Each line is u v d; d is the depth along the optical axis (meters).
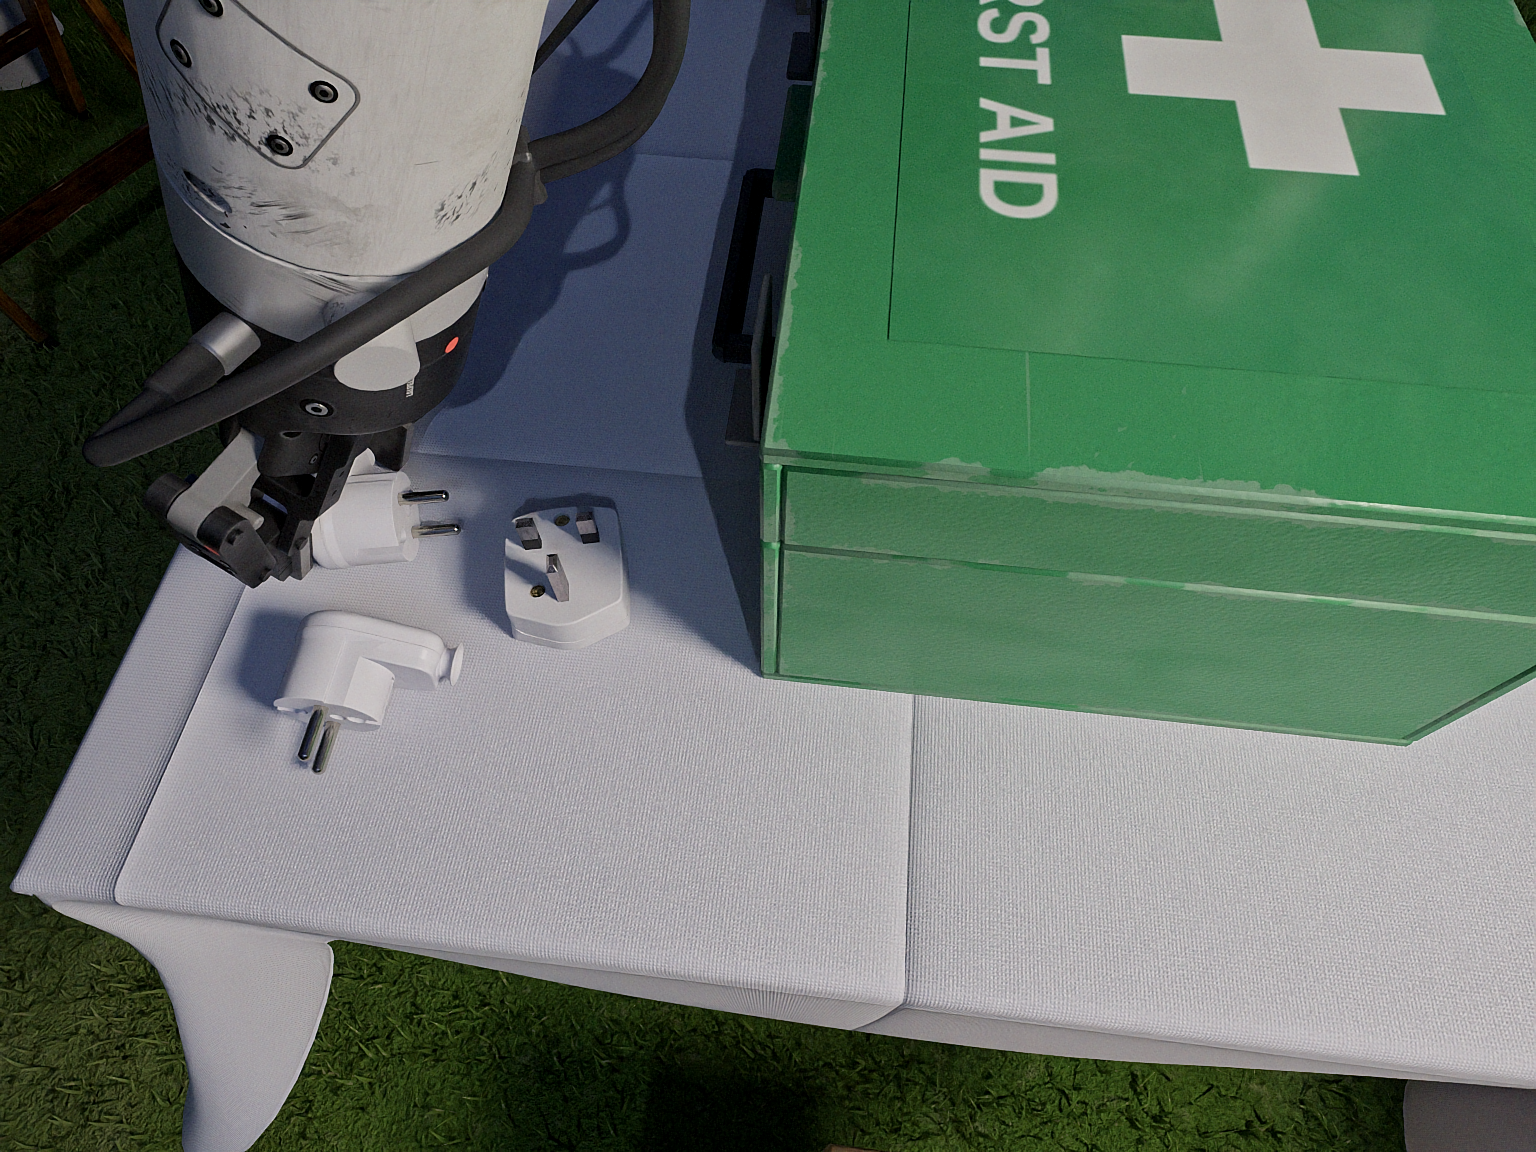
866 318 0.247
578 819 0.326
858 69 0.301
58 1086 0.935
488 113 0.181
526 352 0.433
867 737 0.341
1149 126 0.286
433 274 0.201
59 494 1.288
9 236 1.328
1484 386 0.235
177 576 0.375
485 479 0.398
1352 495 0.219
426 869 0.318
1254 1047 0.298
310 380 0.236
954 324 0.246
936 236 0.262
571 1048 0.951
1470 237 0.262
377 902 0.313
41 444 1.331
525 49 0.177
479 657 0.357
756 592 0.371
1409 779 0.333
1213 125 0.286
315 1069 0.942
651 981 0.344
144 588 1.194
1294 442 0.227
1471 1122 0.448
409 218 0.193
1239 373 0.238
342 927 0.312
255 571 0.302
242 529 0.270
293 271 0.200
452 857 0.320
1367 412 0.231
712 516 0.389
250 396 0.192
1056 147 0.281
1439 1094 0.469
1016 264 0.257
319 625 0.323
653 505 0.391
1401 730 0.326
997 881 0.316
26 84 1.727
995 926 0.309
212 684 0.352
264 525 0.316
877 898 0.313
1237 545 0.237
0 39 1.481
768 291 0.282
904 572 0.269
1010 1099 0.928
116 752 0.339
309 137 0.168
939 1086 0.934
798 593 0.288
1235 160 0.278
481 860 0.319
